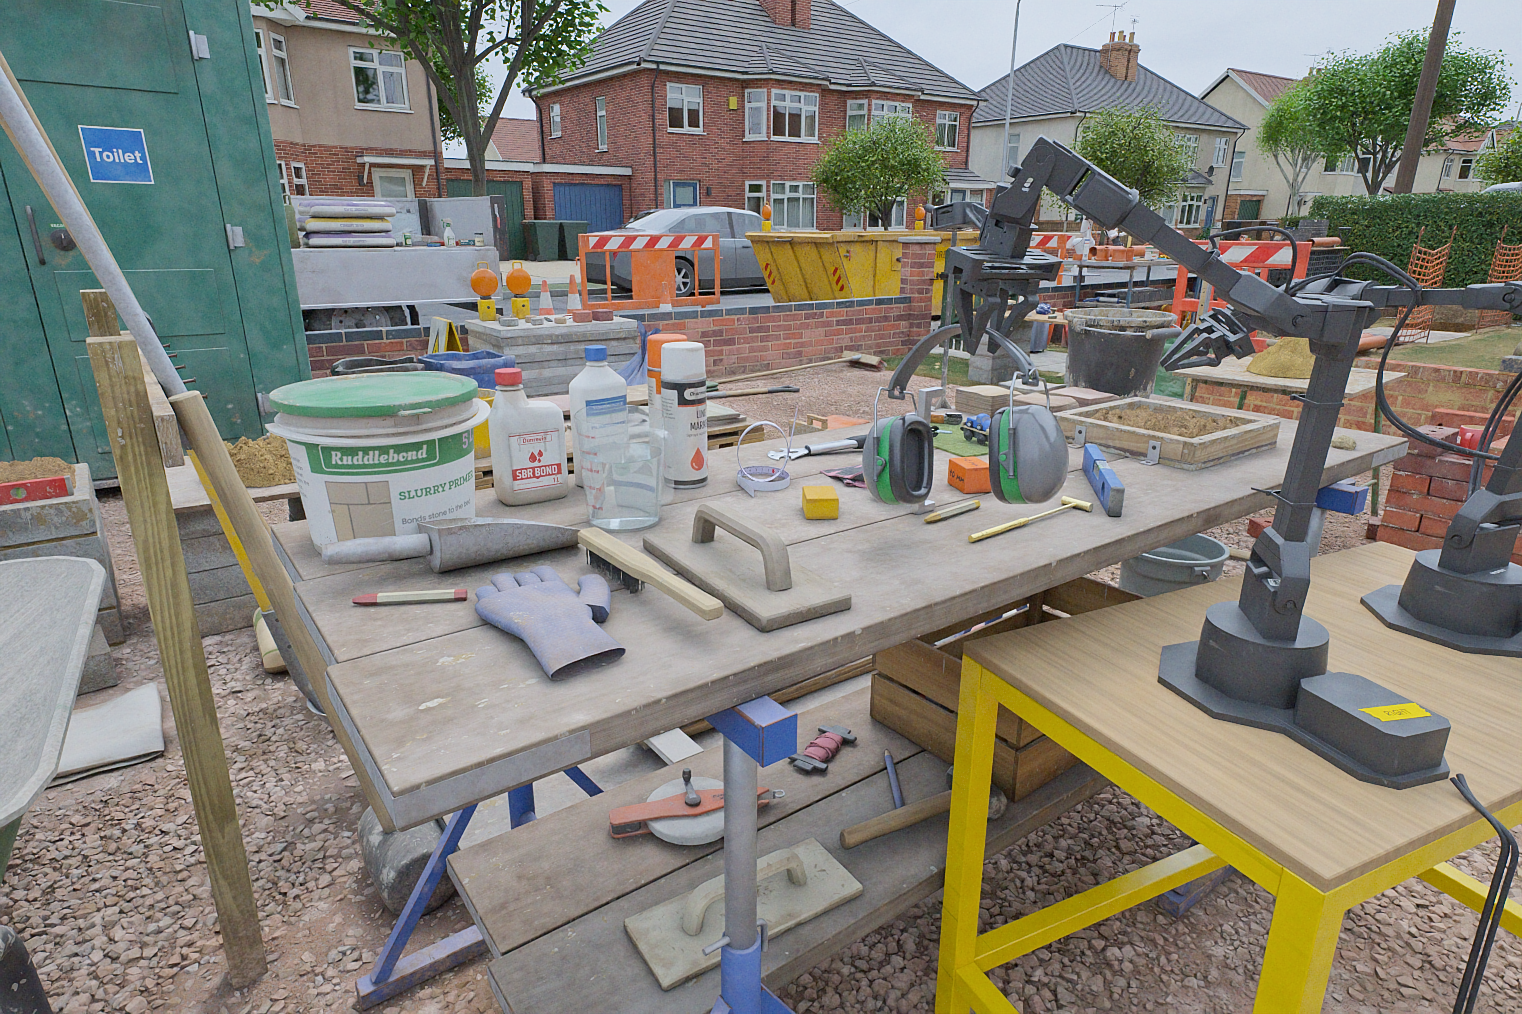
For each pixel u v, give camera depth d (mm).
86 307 1804
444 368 4638
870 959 1481
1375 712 893
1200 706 996
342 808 1844
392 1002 1394
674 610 909
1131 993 1420
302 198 8194
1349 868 759
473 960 1470
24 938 1525
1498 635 1158
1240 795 851
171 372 1343
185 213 3668
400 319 7098
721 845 1327
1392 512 3037
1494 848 1762
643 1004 1061
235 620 2623
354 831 1776
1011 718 1393
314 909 1580
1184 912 1573
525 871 1273
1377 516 3496
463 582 977
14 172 3343
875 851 1315
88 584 1486
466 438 1072
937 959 1477
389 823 1567
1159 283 10136
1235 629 1007
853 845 1303
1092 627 1196
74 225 1237
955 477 1322
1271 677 979
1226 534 3472
